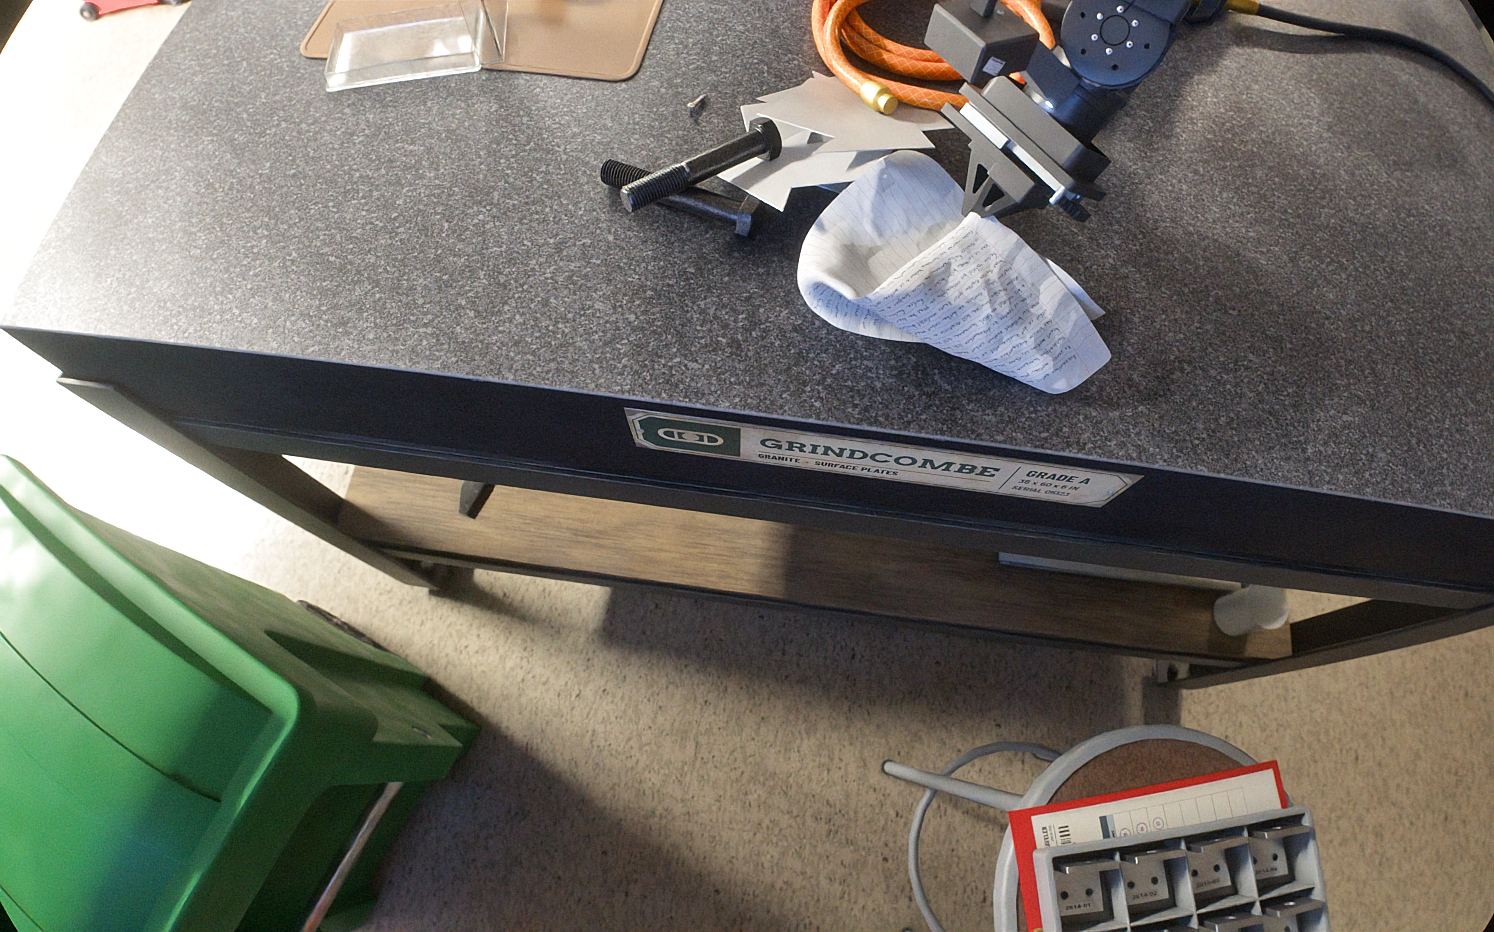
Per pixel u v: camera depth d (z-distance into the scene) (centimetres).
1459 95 66.8
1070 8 37.2
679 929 122.9
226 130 60.3
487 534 112.2
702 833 128.6
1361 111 64.1
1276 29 67.8
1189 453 50.6
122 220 56.9
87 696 56.9
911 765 133.2
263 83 62.4
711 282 54.9
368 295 54.1
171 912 55.4
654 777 131.8
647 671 138.4
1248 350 53.7
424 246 55.7
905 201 52.4
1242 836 64.4
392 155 59.0
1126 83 37.9
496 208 57.1
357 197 57.4
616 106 61.1
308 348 52.4
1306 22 66.7
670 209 57.2
